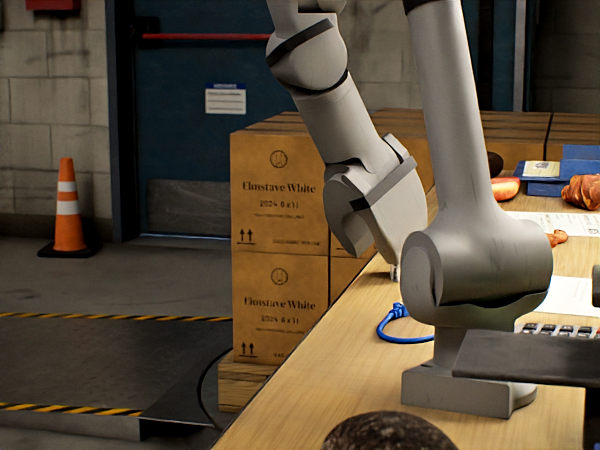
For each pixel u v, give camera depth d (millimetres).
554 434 803
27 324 4103
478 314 848
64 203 5274
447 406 849
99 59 5373
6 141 5594
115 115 5410
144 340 3815
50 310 4375
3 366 3607
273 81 5372
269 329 3050
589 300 1148
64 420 3146
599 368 694
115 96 5390
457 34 877
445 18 875
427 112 880
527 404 863
